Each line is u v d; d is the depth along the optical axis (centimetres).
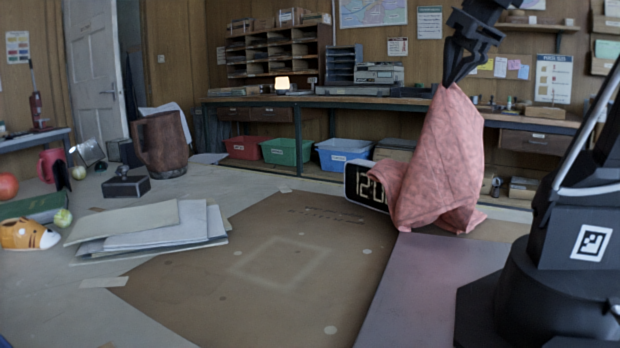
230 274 43.5
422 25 256.7
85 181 88.6
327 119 329.6
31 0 209.3
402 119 290.4
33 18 214.9
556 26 186.1
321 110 312.6
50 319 32.3
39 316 32.5
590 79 200.7
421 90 235.1
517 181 227.2
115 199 73.1
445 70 46.7
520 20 199.5
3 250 47.4
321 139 339.4
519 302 24.8
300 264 45.8
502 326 26.6
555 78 214.2
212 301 37.8
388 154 255.6
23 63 216.6
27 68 220.5
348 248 49.7
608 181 19.2
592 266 23.4
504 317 26.4
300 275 43.1
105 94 225.3
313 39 281.8
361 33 287.0
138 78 372.1
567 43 202.9
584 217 22.5
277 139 336.7
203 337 31.9
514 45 224.7
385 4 267.1
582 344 19.1
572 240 23.3
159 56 331.5
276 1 321.3
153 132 83.3
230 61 334.8
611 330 19.8
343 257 47.2
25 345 27.6
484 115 191.8
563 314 21.2
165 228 52.7
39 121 199.7
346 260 46.4
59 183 78.9
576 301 20.6
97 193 77.6
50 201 63.6
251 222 59.7
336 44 302.4
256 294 39.3
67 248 49.5
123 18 362.0
